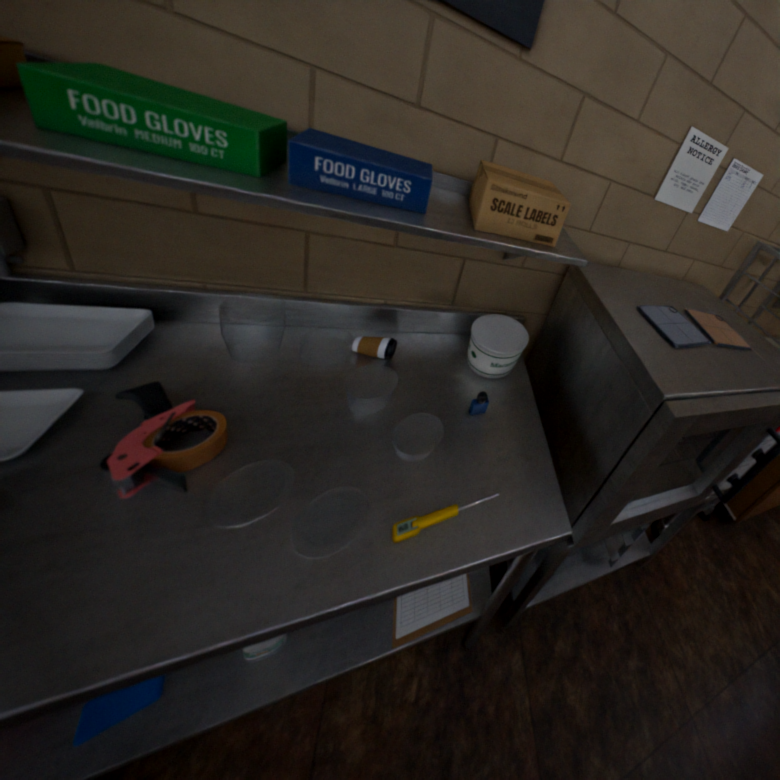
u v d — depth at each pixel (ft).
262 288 2.833
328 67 2.230
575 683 3.771
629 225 4.013
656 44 2.964
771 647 4.884
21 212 2.062
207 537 1.748
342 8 2.104
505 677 3.600
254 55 2.071
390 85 2.408
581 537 2.834
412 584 1.911
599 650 4.094
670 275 4.841
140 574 1.566
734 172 4.170
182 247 2.466
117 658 1.368
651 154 3.578
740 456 3.349
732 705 4.152
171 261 2.488
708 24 3.042
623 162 3.500
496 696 3.463
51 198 2.077
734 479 3.847
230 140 1.704
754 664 4.617
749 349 3.522
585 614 4.342
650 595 4.832
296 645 2.746
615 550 4.520
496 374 3.460
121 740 2.161
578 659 3.950
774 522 6.897
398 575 1.916
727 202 4.423
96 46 1.828
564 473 3.215
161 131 1.596
